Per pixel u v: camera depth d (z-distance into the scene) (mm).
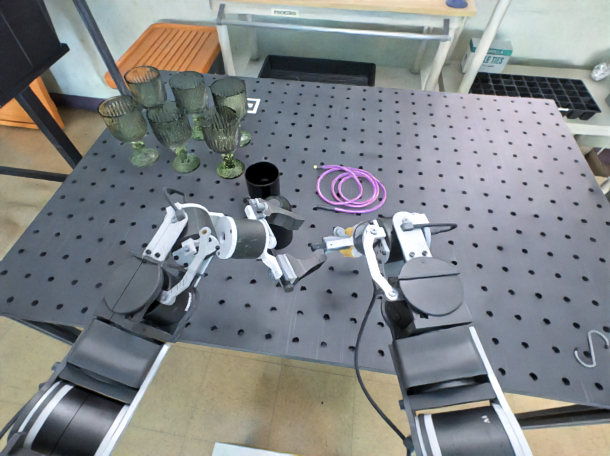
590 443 1143
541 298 612
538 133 895
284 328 578
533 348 558
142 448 1133
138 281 318
